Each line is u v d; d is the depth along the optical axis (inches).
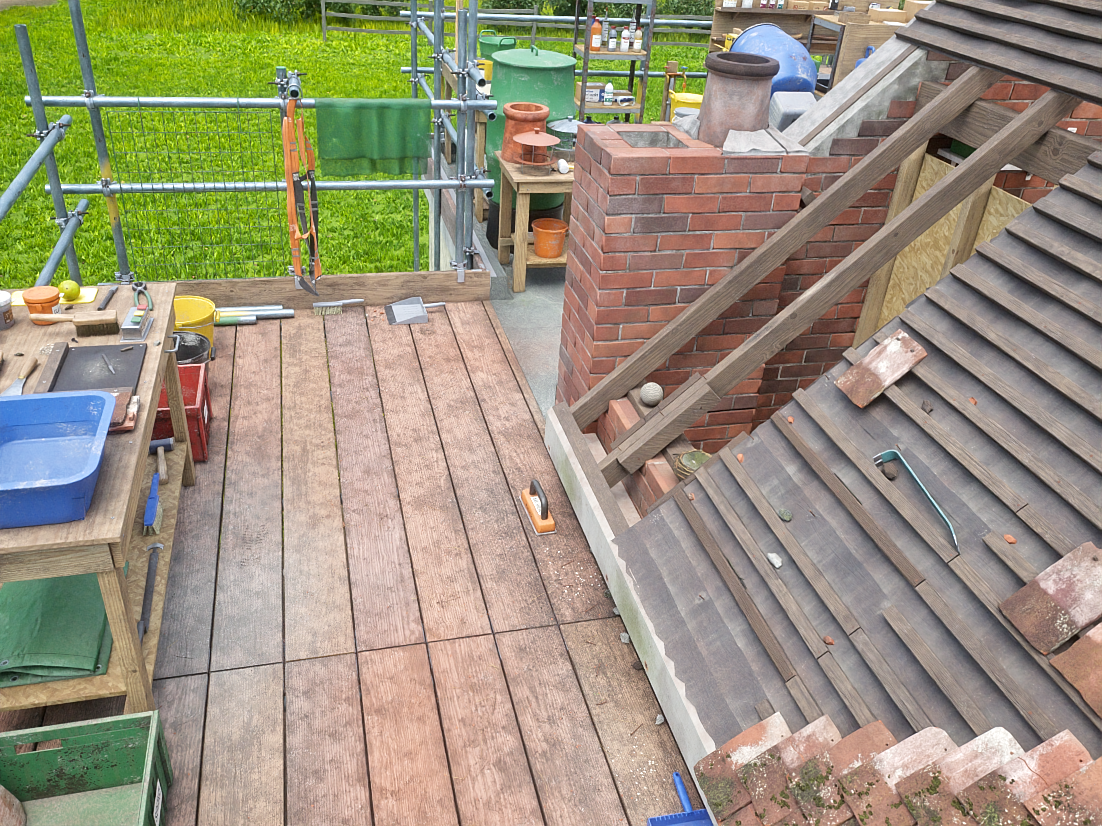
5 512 83.55
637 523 118.98
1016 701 76.56
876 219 155.06
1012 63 124.83
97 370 109.73
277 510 143.06
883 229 123.17
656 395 138.51
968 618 84.94
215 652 117.46
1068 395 90.13
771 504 107.99
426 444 161.69
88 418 95.66
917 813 74.18
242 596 126.42
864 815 76.75
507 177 215.26
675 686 99.80
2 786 93.45
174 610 123.29
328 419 166.53
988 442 94.18
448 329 200.99
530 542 140.56
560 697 114.94
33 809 96.46
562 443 139.42
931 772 75.73
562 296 220.45
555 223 222.08
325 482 150.13
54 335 117.51
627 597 113.82
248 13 1139.27
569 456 136.36
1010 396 94.23
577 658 120.74
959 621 83.68
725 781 87.23
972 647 81.53
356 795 101.20
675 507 116.96
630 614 113.17
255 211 531.38
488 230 245.48
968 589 86.18
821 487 104.22
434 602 127.92
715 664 98.63
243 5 1074.56
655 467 128.97
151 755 91.13
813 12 308.45
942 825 72.63
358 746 106.73
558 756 107.36
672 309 143.43
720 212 136.83
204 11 1088.11
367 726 109.21
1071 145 116.74
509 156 214.36
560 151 225.77
